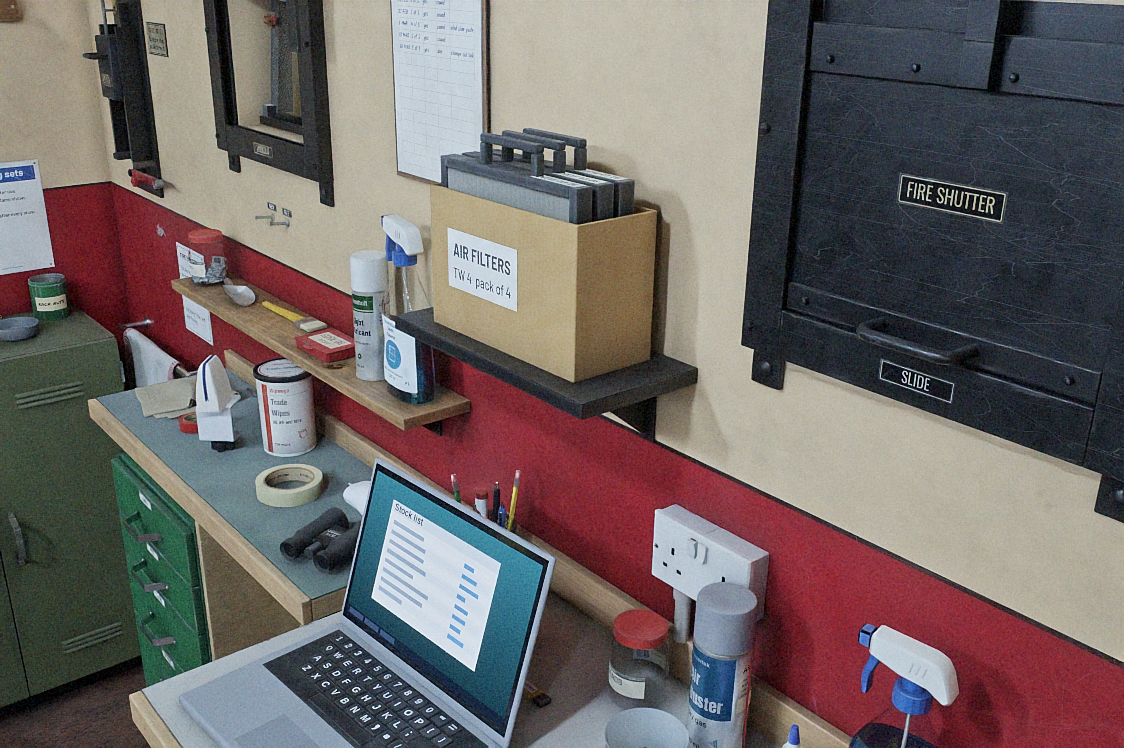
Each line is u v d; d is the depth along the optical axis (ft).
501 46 4.366
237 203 6.780
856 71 3.037
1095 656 2.947
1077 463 2.774
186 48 6.859
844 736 3.718
